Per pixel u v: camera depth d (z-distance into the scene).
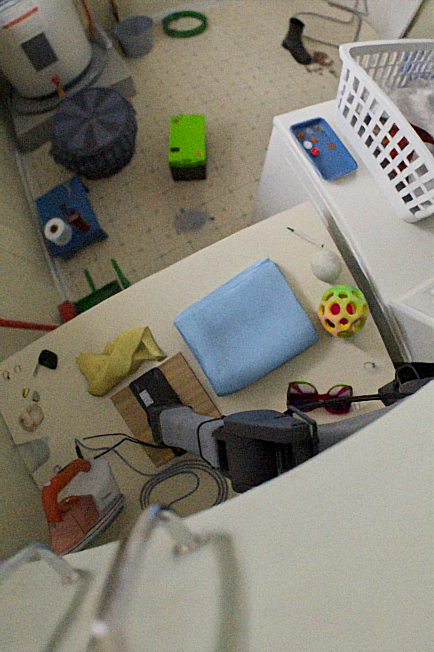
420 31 1.495
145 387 0.717
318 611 0.084
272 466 0.355
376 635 0.060
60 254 1.529
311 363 0.739
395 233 0.756
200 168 1.576
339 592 0.089
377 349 0.740
